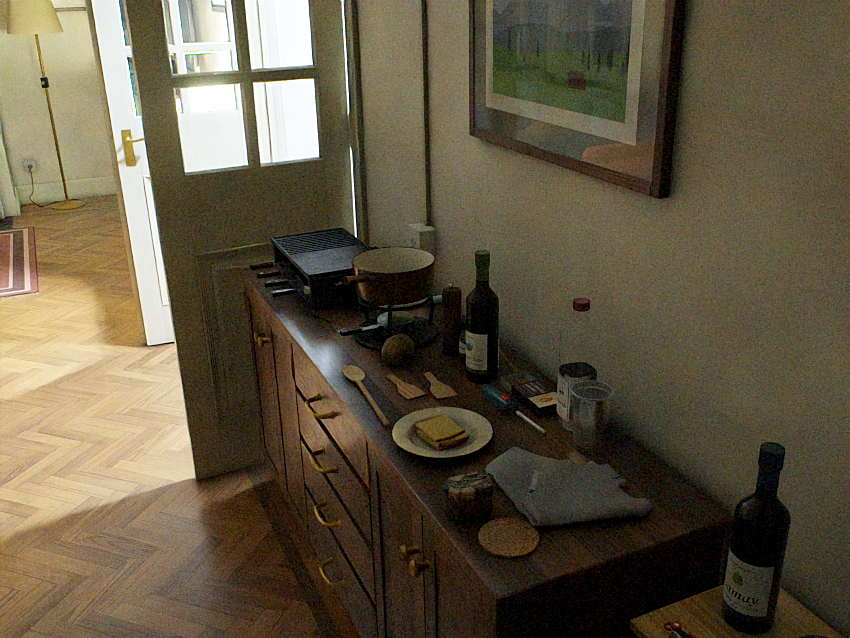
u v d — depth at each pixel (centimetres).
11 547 277.2
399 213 264.3
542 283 191.2
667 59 137.0
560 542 136.7
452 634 148.2
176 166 269.7
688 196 141.8
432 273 206.8
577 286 178.1
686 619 128.9
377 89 262.8
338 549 214.5
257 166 281.5
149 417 357.3
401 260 219.4
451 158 223.0
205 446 307.3
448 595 146.5
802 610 130.2
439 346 209.4
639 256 156.9
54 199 711.0
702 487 152.0
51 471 319.7
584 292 176.0
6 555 273.4
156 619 244.6
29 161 690.2
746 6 123.3
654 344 157.4
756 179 127.4
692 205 141.3
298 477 246.5
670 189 145.7
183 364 293.0
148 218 403.6
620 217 160.1
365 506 184.0
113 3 366.7
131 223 401.4
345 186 298.0
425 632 161.2
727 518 141.7
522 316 202.6
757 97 124.4
